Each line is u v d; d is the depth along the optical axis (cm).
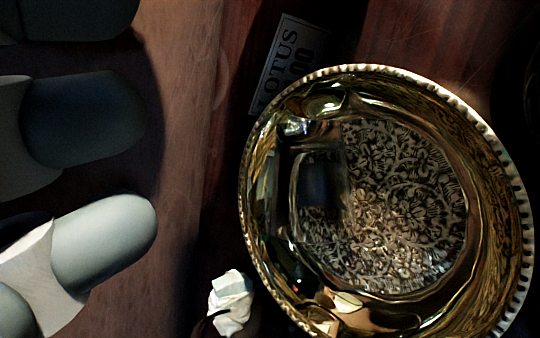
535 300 13.2
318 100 17.6
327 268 20.1
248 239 20.7
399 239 16.7
